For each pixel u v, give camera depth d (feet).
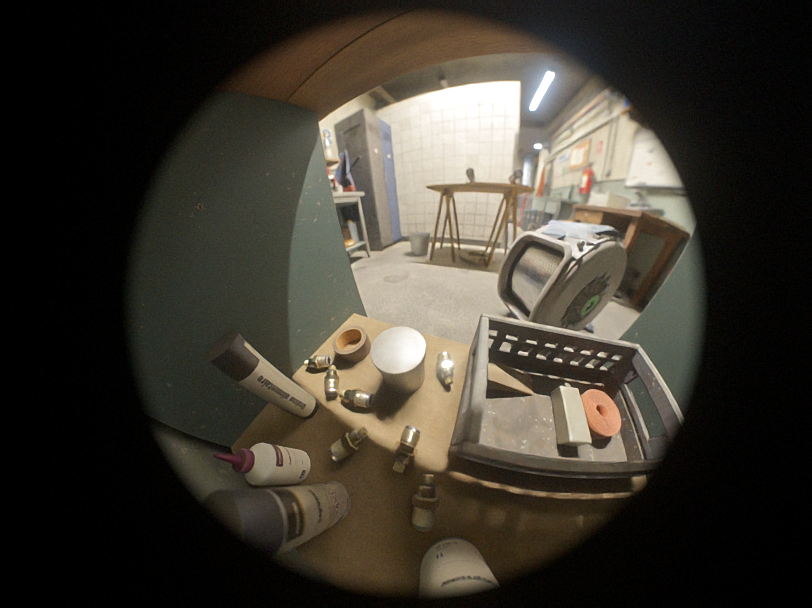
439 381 0.994
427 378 1.022
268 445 0.399
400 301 3.132
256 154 0.463
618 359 0.574
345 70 0.344
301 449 0.598
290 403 0.628
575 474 0.206
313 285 1.147
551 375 0.856
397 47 0.251
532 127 6.405
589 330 1.870
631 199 1.894
